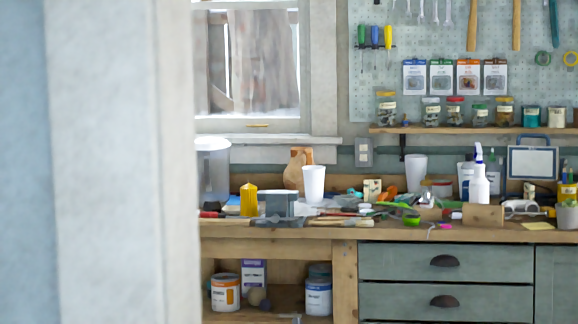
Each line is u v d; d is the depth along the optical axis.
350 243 4.428
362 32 4.836
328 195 4.891
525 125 4.768
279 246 4.469
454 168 4.930
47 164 1.222
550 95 4.802
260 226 4.410
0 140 1.225
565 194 4.544
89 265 1.212
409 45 4.850
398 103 4.895
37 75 1.207
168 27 1.218
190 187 1.316
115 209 1.198
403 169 4.961
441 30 4.821
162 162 1.204
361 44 4.846
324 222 4.400
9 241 1.242
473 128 4.766
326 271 4.802
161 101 1.194
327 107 4.944
